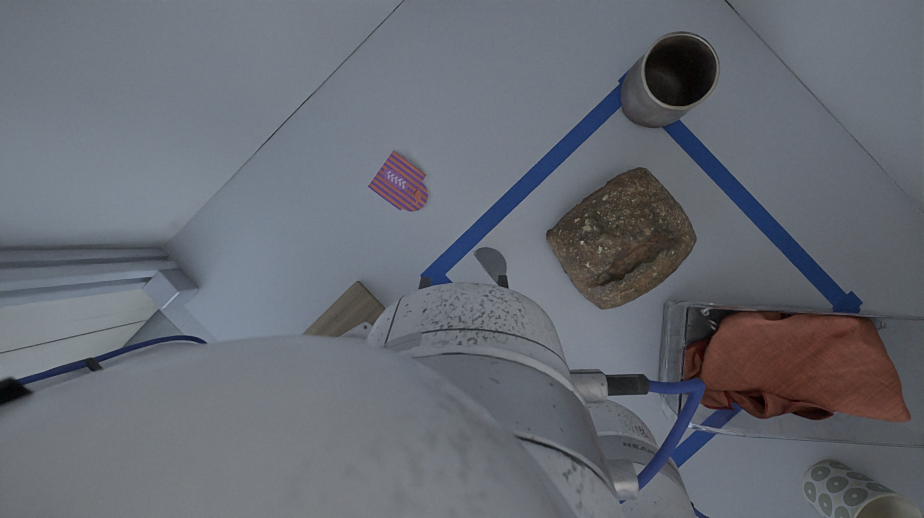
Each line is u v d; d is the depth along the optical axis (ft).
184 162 1.414
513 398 0.250
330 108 1.658
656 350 1.675
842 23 1.331
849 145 1.613
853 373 1.426
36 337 2.809
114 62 0.976
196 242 1.701
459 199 1.664
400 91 1.647
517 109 1.639
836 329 1.508
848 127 1.596
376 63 1.644
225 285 1.707
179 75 1.135
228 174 1.655
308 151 1.669
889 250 1.630
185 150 1.374
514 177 1.653
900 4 1.173
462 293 0.422
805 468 1.684
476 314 0.387
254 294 1.706
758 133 1.620
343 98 1.655
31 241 1.195
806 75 1.569
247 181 1.682
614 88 1.625
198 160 1.459
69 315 2.899
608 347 1.679
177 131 1.284
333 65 1.616
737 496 1.697
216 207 1.691
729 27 1.602
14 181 1.019
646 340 1.674
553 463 0.220
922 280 1.632
